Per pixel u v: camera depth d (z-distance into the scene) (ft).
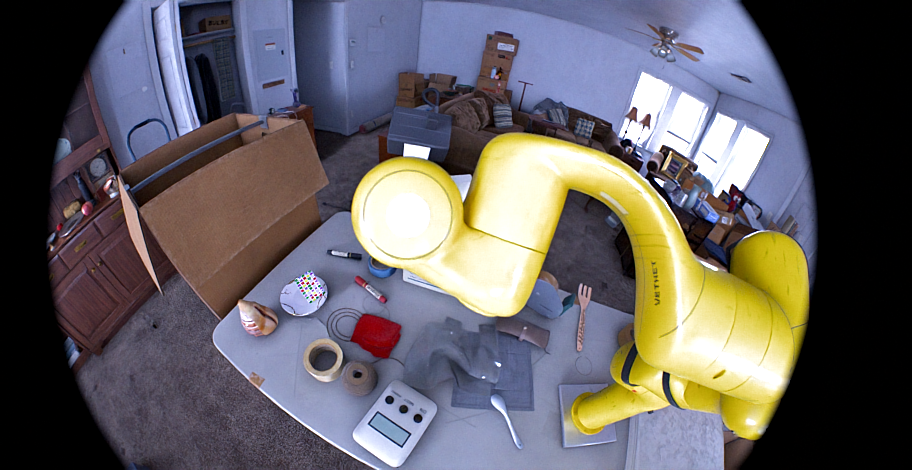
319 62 10.262
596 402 1.506
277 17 5.750
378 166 0.483
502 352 2.201
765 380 0.180
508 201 0.505
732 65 3.911
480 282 0.520
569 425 1.628
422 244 0.492
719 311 0.277
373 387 1.740
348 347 2.100
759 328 0.217
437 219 0.487
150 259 1.328
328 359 1.982
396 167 0.470
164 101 3.817
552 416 1.734
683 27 4.063
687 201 4.541
